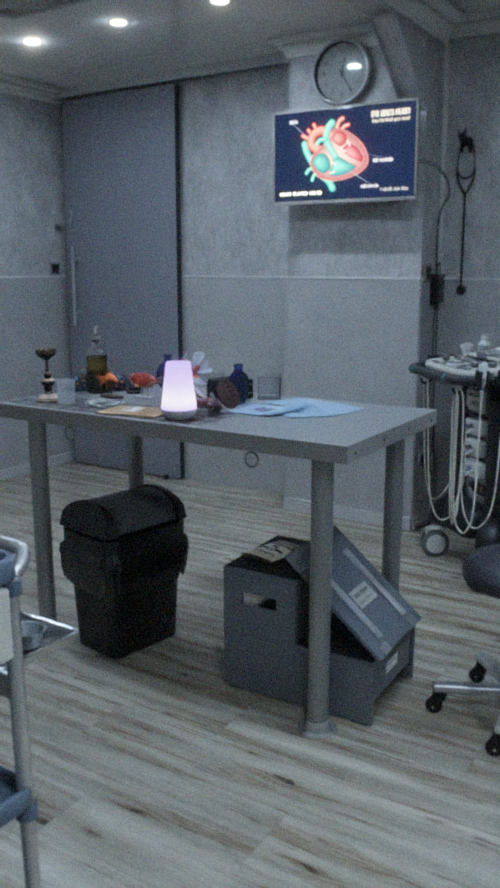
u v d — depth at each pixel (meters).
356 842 1.857
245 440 2.204
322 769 2.138
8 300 4.970
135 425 2.403
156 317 4.965
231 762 2.170
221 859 1.803
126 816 1.948
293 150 3.923
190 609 3.161
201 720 2.376
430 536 3.715
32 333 5.164
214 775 2.113
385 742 2.261
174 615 2.913
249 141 4.487
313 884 1.726
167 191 4.762
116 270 5.068
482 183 3.862
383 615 2.454
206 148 4.641
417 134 3.588
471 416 3.524
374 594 2.507
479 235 3.914
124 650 2.758
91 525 2.663
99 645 2.779
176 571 2.849
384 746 2.242
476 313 3.983
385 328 3.995
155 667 2.696
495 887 1.710
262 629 2.473
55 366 5.365
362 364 4.094
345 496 4.275
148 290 4.962
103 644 2.761
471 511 3.405
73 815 1.949
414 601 3.234
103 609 2.717
